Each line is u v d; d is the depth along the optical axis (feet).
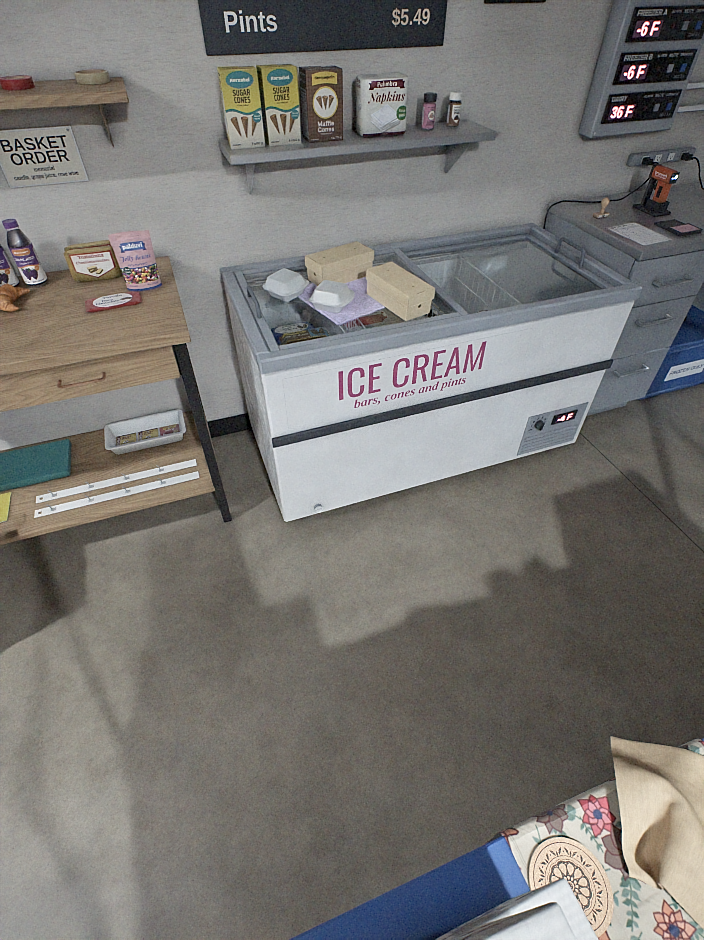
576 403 7.047
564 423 7.253
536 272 7.302
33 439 7.148
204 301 6.671
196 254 6.242
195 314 6.747
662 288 6.776
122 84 4.589
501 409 6.570
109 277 5.598
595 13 5.979
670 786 2.185
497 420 6.693
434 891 2.049
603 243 6.728
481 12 5.577
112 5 4.565
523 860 2.118
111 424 6.992
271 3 4.907
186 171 5.619
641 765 2.324
